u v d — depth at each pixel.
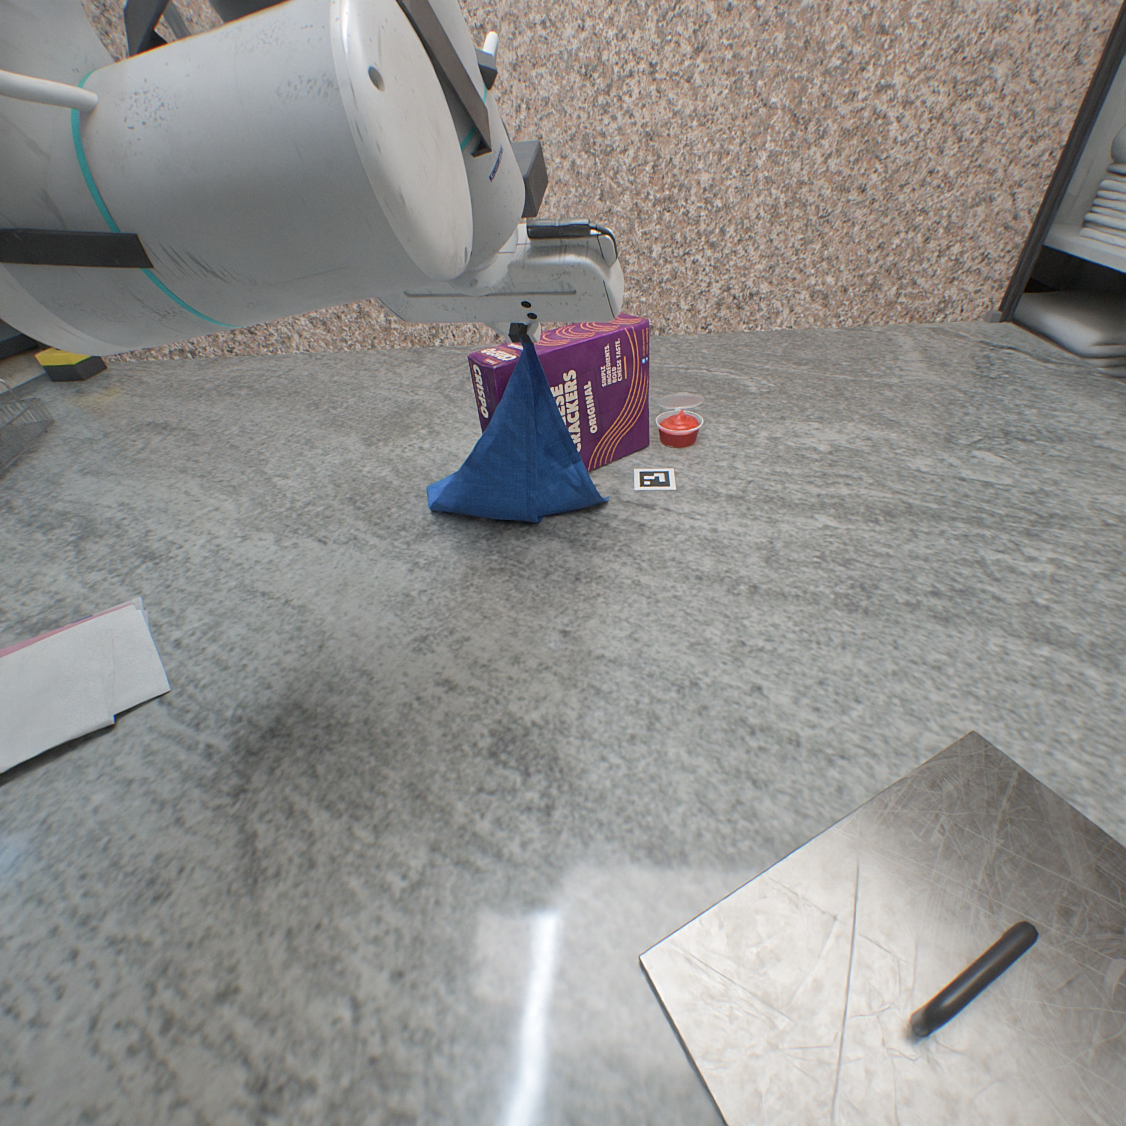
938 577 0.511
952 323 1.034
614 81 0.843
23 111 0.196
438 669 0.463
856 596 0.499
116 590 0.571
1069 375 0.828
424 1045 0.276
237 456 0.790
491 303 0.443
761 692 0.425
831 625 0.474
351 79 0.180
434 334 1.097
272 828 0.366
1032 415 0.740
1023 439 0.693
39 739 0.416
